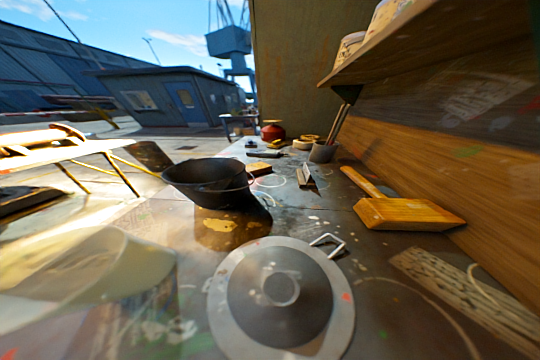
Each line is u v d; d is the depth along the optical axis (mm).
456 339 130
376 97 476
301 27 582
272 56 670
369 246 215
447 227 213
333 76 388
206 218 274
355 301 156
